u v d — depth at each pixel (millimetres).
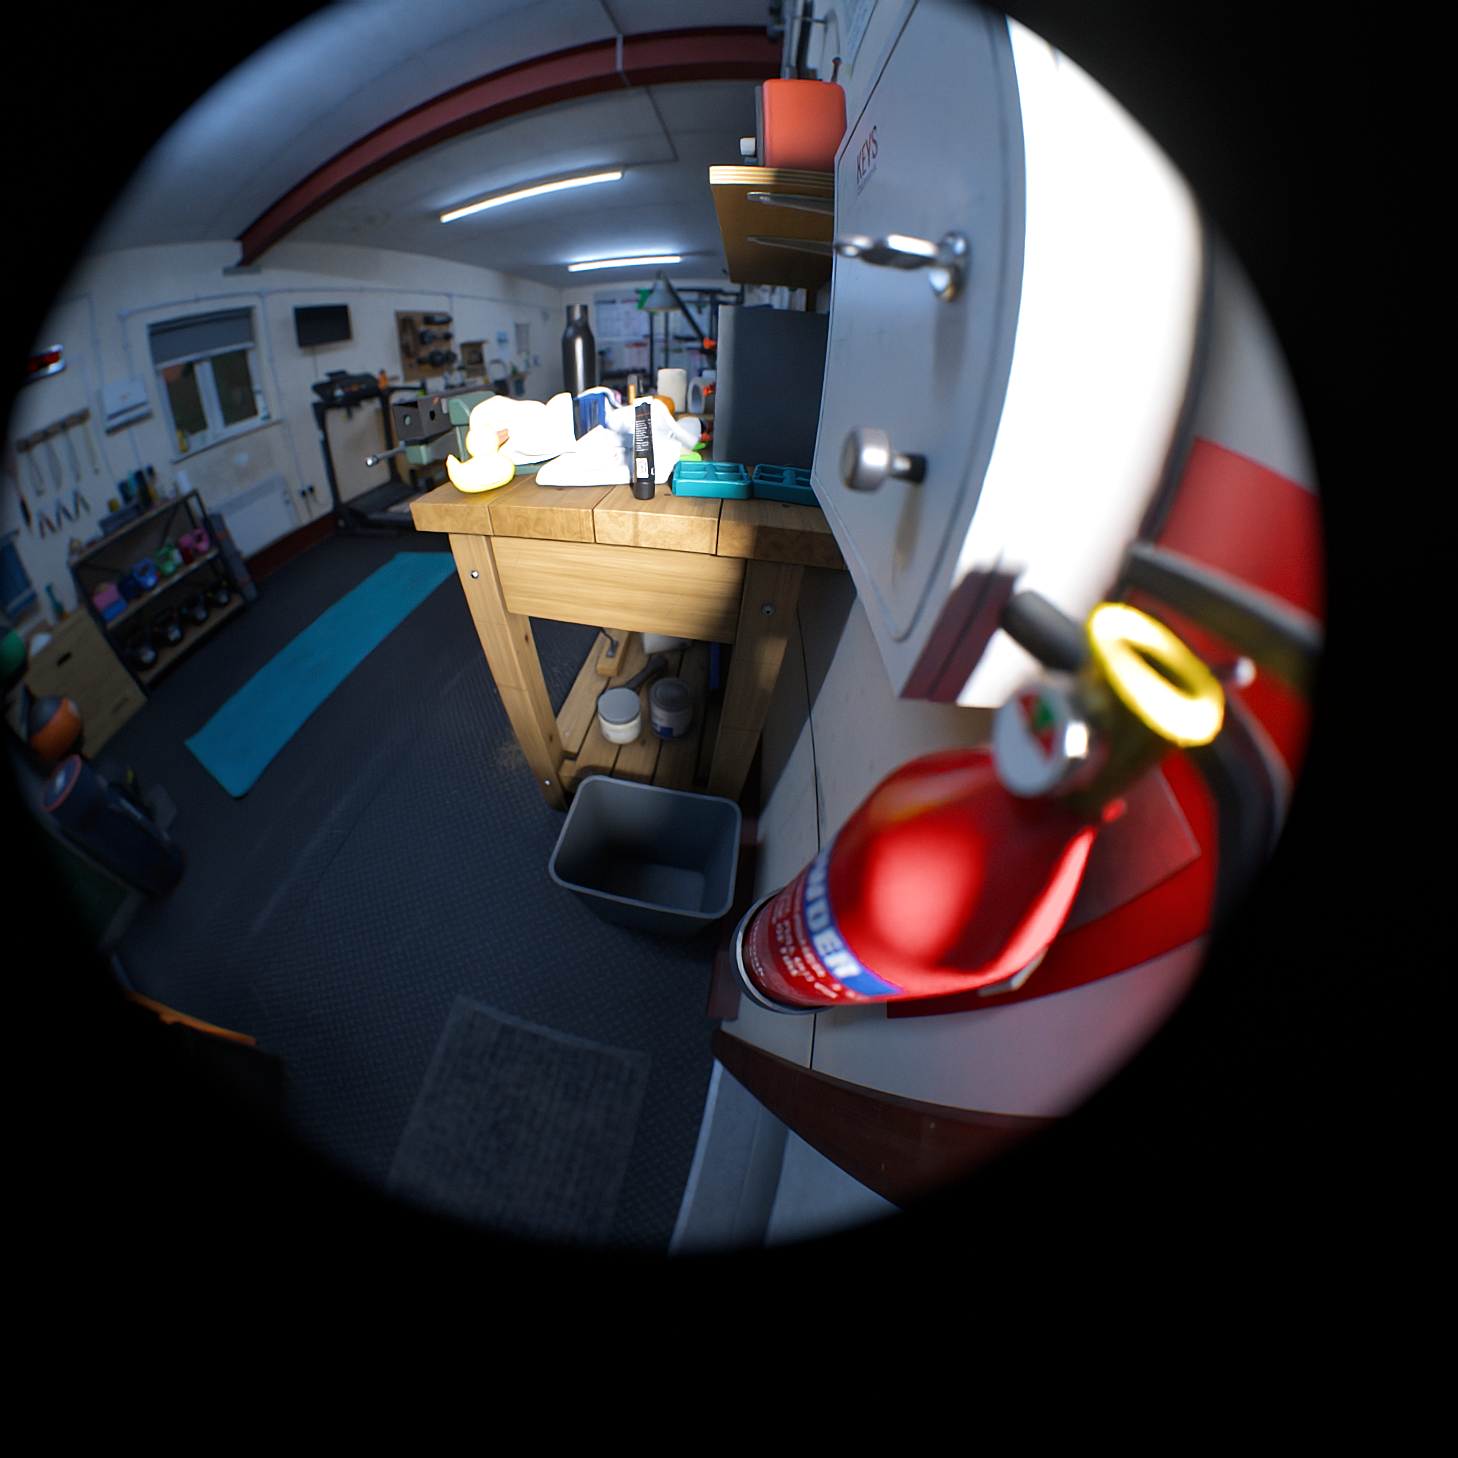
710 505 426
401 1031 415
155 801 623
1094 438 63
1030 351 59
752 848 717
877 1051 117
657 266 4455
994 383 73
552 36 522
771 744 810
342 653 1459
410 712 1230
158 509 1039
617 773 841
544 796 932
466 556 531
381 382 2439
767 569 442
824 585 554
